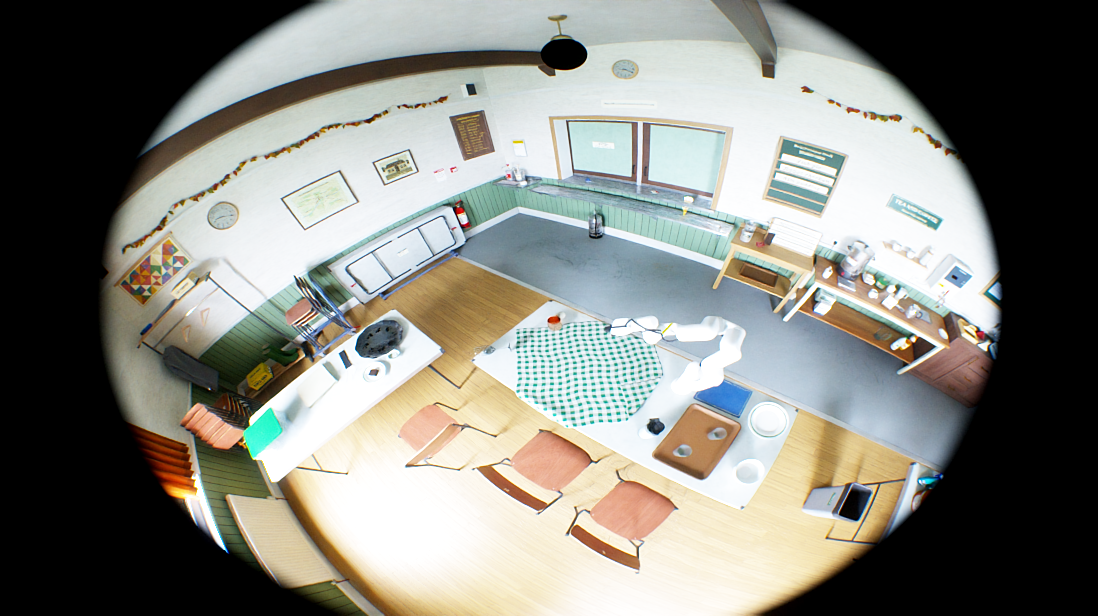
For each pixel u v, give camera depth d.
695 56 1.329
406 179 2.980
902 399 1.369
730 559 0.911
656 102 1.962
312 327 2.986
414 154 2.834
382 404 2.235
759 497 1.252
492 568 1.095
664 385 1.437
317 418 1.423
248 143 1.366
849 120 0.993
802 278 2.020
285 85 0.803
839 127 1.105
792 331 2.294
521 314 2.918
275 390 2.379
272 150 1.608
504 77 2.518
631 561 0.729
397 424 2.074
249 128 1.270
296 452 1.211
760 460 0.997
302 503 1.378
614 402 1.404
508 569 1.090
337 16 0.328
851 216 1.583
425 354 1.783
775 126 1.492
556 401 1.450
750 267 2.675
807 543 0.790
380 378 1.639
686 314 2.661
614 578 0.973
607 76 1.952
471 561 1.140
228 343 2.086
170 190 0.963
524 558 1.165
